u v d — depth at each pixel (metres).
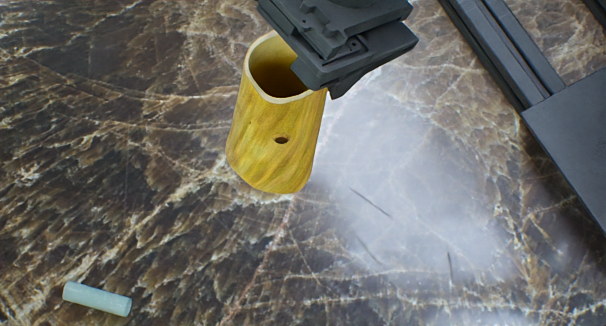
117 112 0.979
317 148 0.954
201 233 0.927
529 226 0.914
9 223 0.940
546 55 0.980
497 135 0.950
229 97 0.979
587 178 0.880
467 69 0.978
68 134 0.972
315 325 0.888
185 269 0.914
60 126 0.976
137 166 0.956
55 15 1.025
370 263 0.908
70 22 1.021
